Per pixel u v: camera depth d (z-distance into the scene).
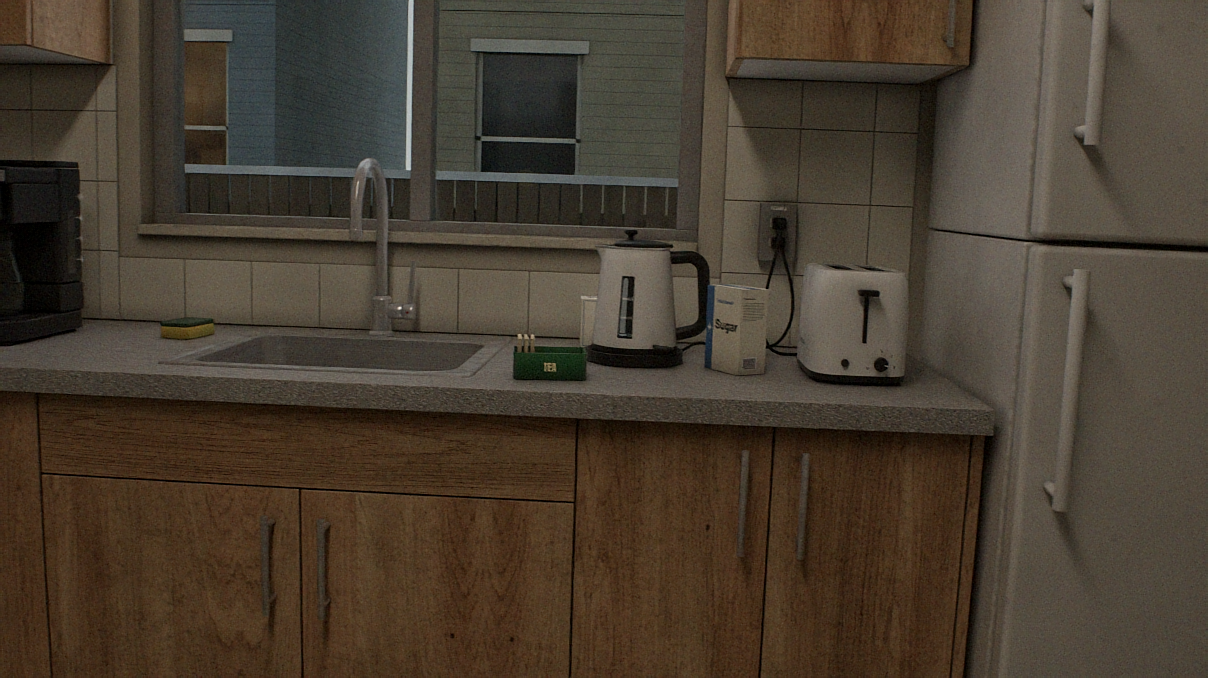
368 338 2.174
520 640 1.754
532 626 1.750
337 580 1.758
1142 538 1.551
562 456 1.710
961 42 1.845
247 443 1.736
